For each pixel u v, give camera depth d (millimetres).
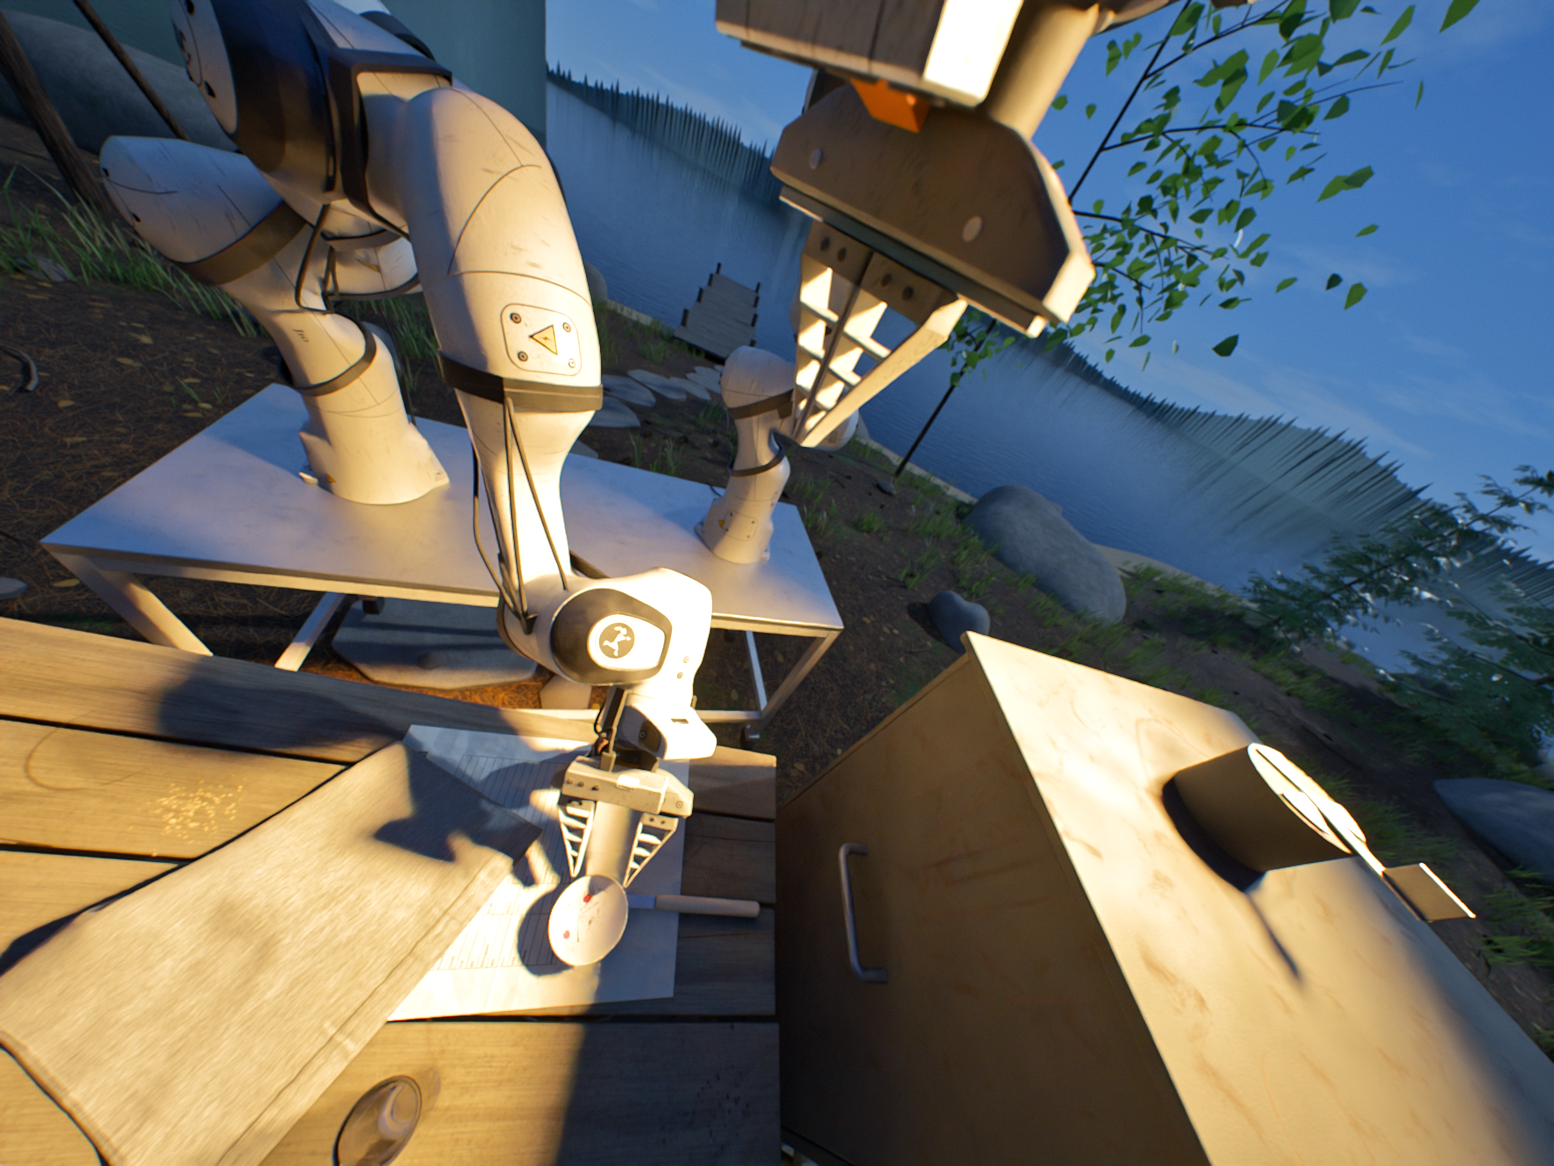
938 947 379
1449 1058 291
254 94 228
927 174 134
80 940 298
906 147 137
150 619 559
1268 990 272
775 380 658
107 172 360
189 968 324
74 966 296
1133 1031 232
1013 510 4643
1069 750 364
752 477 768
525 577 402
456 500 721
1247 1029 248
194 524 531
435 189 240
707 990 433
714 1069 397
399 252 485
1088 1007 263
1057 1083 268
